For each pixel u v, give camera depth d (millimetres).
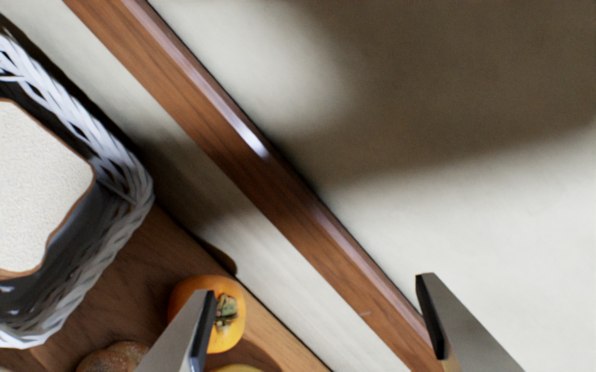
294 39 351
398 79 338
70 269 470
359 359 638
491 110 325
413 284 485
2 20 473
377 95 354
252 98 406
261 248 556
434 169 378
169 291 562
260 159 426
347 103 370
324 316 600
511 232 388
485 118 331
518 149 336
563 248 377
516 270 414
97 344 505
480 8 284
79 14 398
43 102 475
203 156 486
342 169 419
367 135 382
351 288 503
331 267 492
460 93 326
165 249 568
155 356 149
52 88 459
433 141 361
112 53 413
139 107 476
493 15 284
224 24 368
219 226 561
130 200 501
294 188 438
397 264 474
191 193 539
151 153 520
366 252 482
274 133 423
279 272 575
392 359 602
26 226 430
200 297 177
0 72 463
